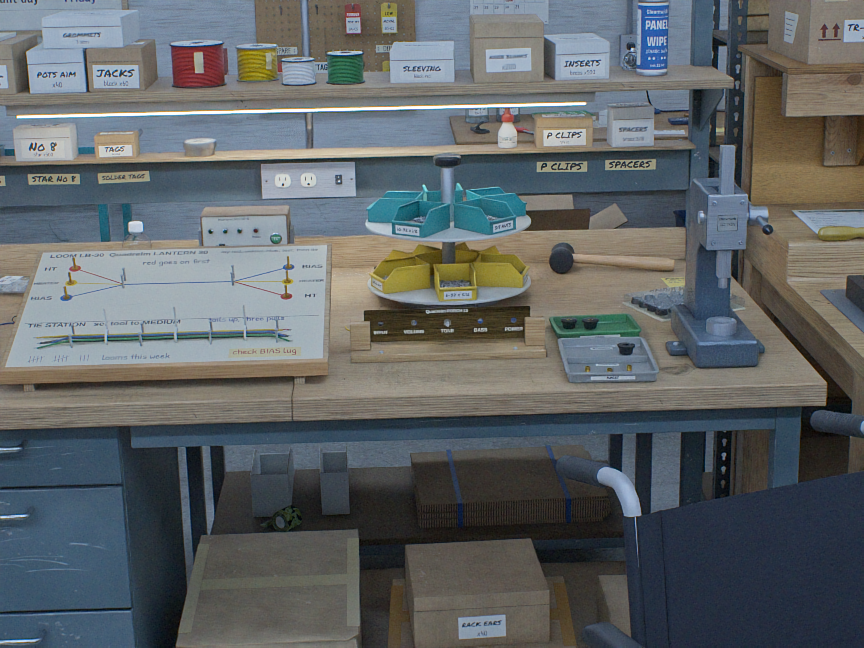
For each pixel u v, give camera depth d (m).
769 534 2.162
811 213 3.436
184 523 4.282
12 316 3.052
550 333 2.869
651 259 3.291
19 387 2.618
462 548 3.081
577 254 3.318
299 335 2.668
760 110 3.486
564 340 2.766
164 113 3.107
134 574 2.715
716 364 2.641
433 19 5.443
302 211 5.620
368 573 3.550
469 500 3.781
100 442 2.602
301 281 2.813
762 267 3.401
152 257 2.887
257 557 3.177
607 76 3.091
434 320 2.743
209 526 4.259
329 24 5.414
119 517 2.641
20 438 2.595
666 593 2.083
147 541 2.866
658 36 3.092
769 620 2.178
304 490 4.029
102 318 2.716
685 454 3.479
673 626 2.093
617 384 2.574
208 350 2.632
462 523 3.777
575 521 3.798
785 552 2.174
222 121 5.518
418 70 3.082
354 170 3.269
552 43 3.103
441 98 3.108
